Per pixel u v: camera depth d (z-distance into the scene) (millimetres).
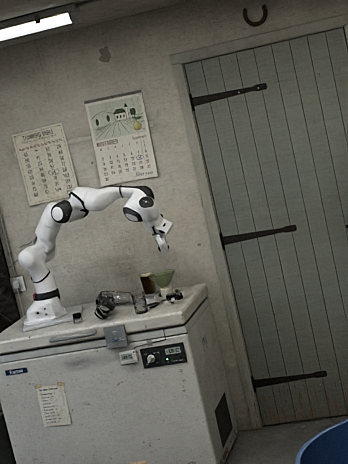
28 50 5381
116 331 4803
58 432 4994
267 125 5168
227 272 5345
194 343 4844
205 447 4834
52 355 4930
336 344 5294
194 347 4831
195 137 5249
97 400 4916
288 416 5425
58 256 5556
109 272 5504
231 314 5376
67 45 5327
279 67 5101
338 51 5022
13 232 5589
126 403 4884
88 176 5434
